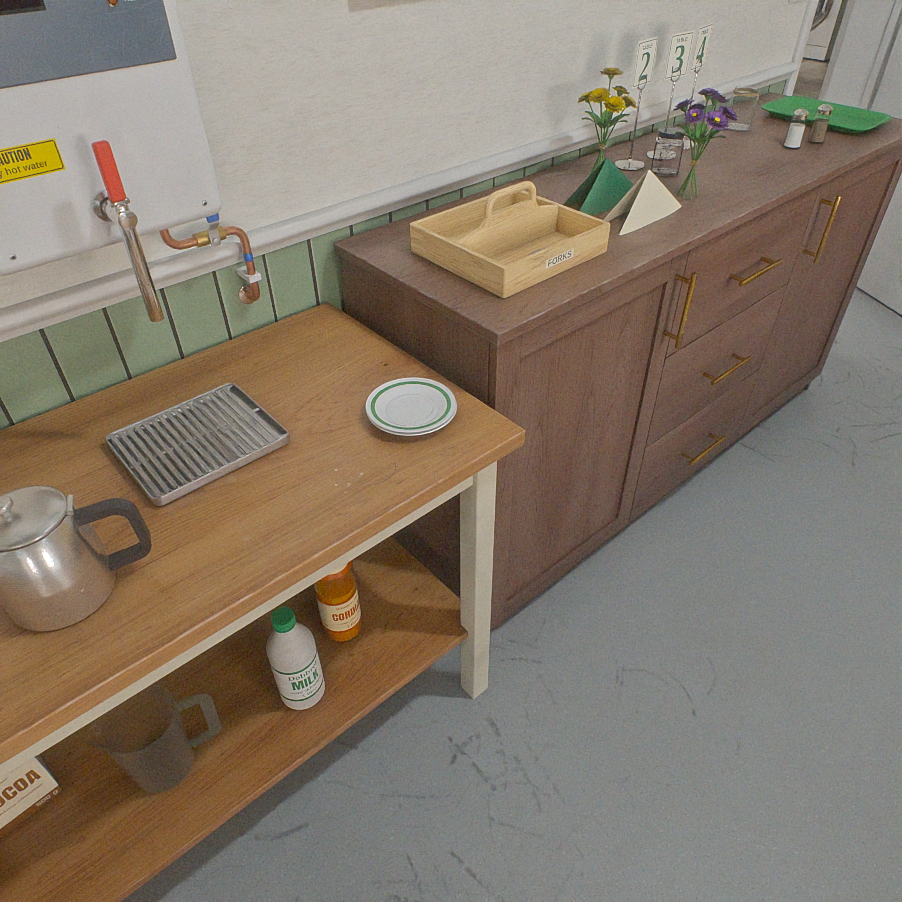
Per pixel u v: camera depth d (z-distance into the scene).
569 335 1.255
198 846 1.348
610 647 1.672
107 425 1.118
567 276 1.228
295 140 1.222
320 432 1.097
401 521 1.064
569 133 1.651
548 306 1.149
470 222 1.366
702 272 1.457
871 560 1.865
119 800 1.181
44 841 1.134
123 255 1.124
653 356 1.497
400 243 1.341
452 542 1.552
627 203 1.413
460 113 1.430
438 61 1.335
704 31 1.599
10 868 1.104
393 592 1.506
